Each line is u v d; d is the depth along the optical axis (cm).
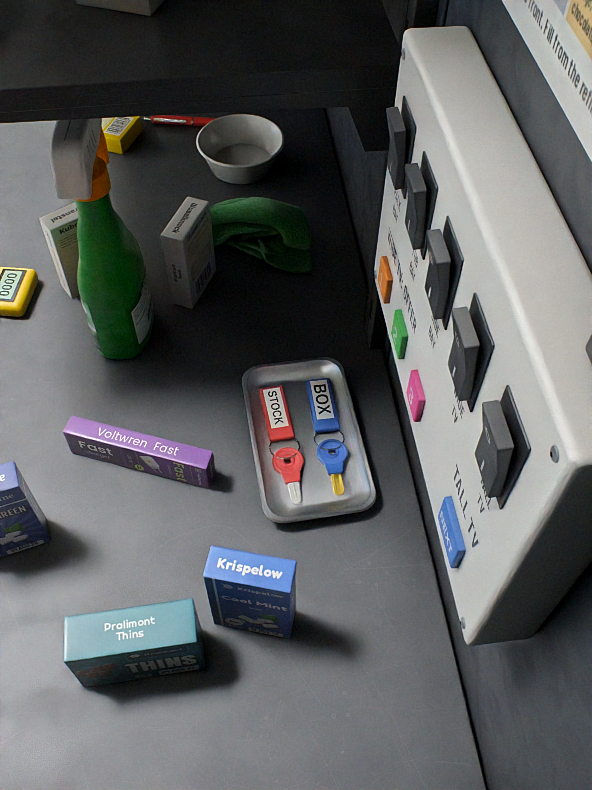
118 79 45.6
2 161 85.6
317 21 49.7
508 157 32.4
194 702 51.1
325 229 79.0
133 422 64.5
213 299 73.0
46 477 61.3
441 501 39.9
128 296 62.8
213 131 84.8
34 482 61.0
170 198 81.8
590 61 26.9
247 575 47.3
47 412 65.1
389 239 46.5
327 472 60.9
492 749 46.8
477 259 30.7
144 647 47.5
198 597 55.4
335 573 56.6
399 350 45.1
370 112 49.4
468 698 51.4
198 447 63.1
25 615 54.5
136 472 61.6
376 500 60.3
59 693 51.3
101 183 56.1
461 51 37.4
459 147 32.8
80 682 50.6
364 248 75.0
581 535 27.9
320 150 86.9
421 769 48.7
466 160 32.2
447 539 37.6
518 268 28.4
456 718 50.5
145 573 56.5
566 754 35.1
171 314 71.9
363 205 73.4
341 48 47.8
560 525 26.9
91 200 56.6
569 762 34.8
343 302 72.9
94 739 49.6
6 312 70.7
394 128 38.6
